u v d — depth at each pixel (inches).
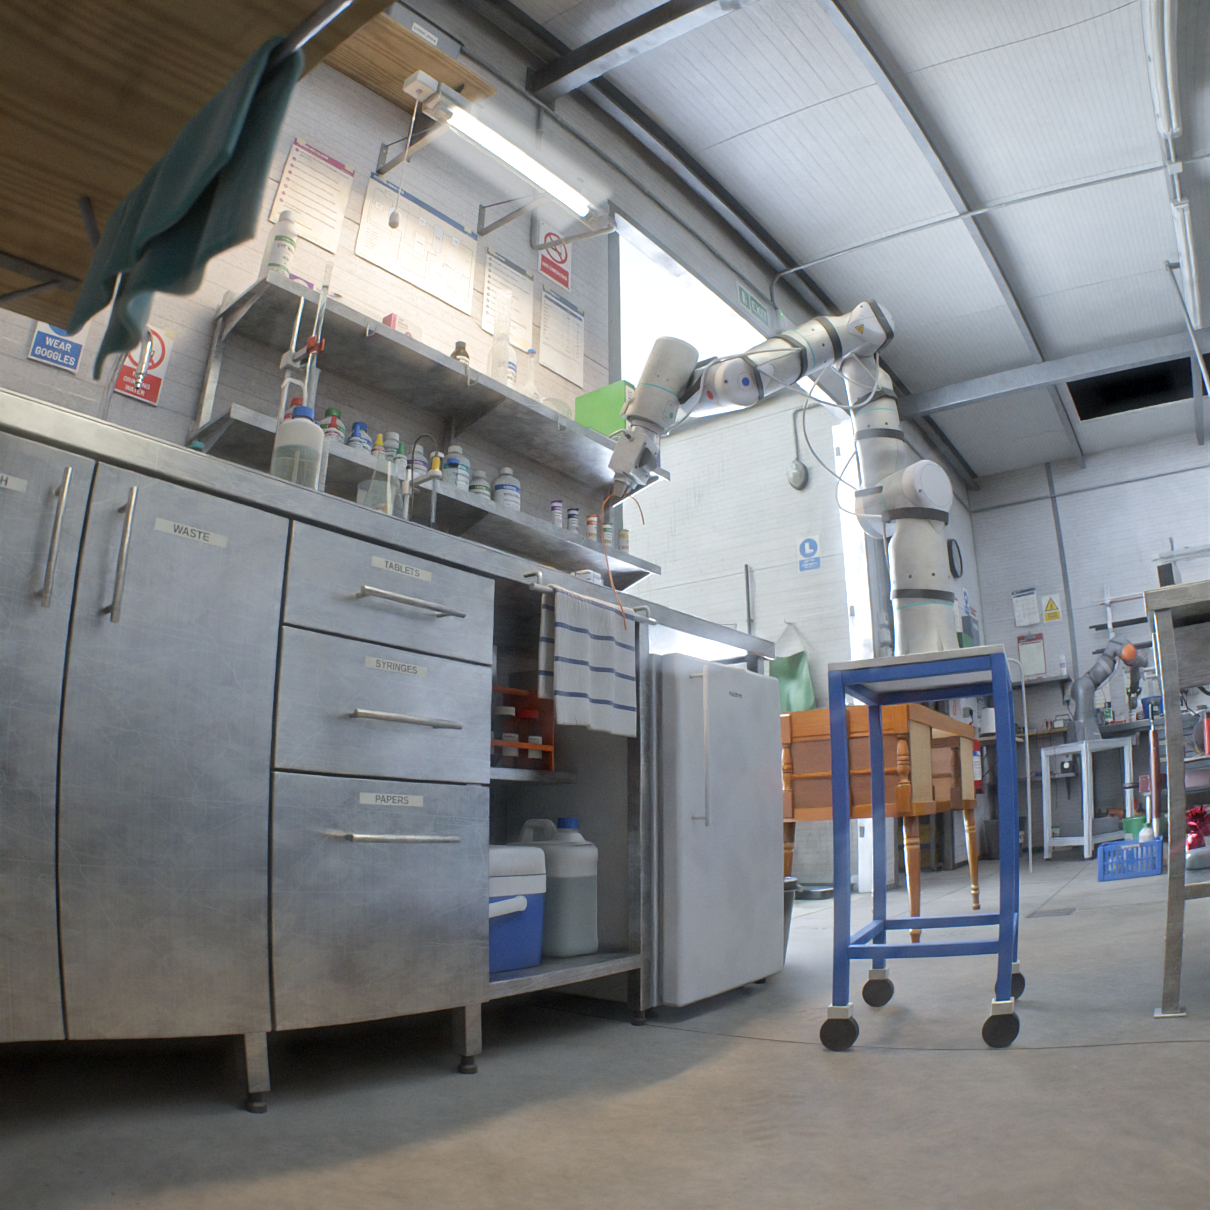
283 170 74.18
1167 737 51.01
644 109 125.55
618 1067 52.68
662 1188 31.90
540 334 102.65
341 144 80.64
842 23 98.35
